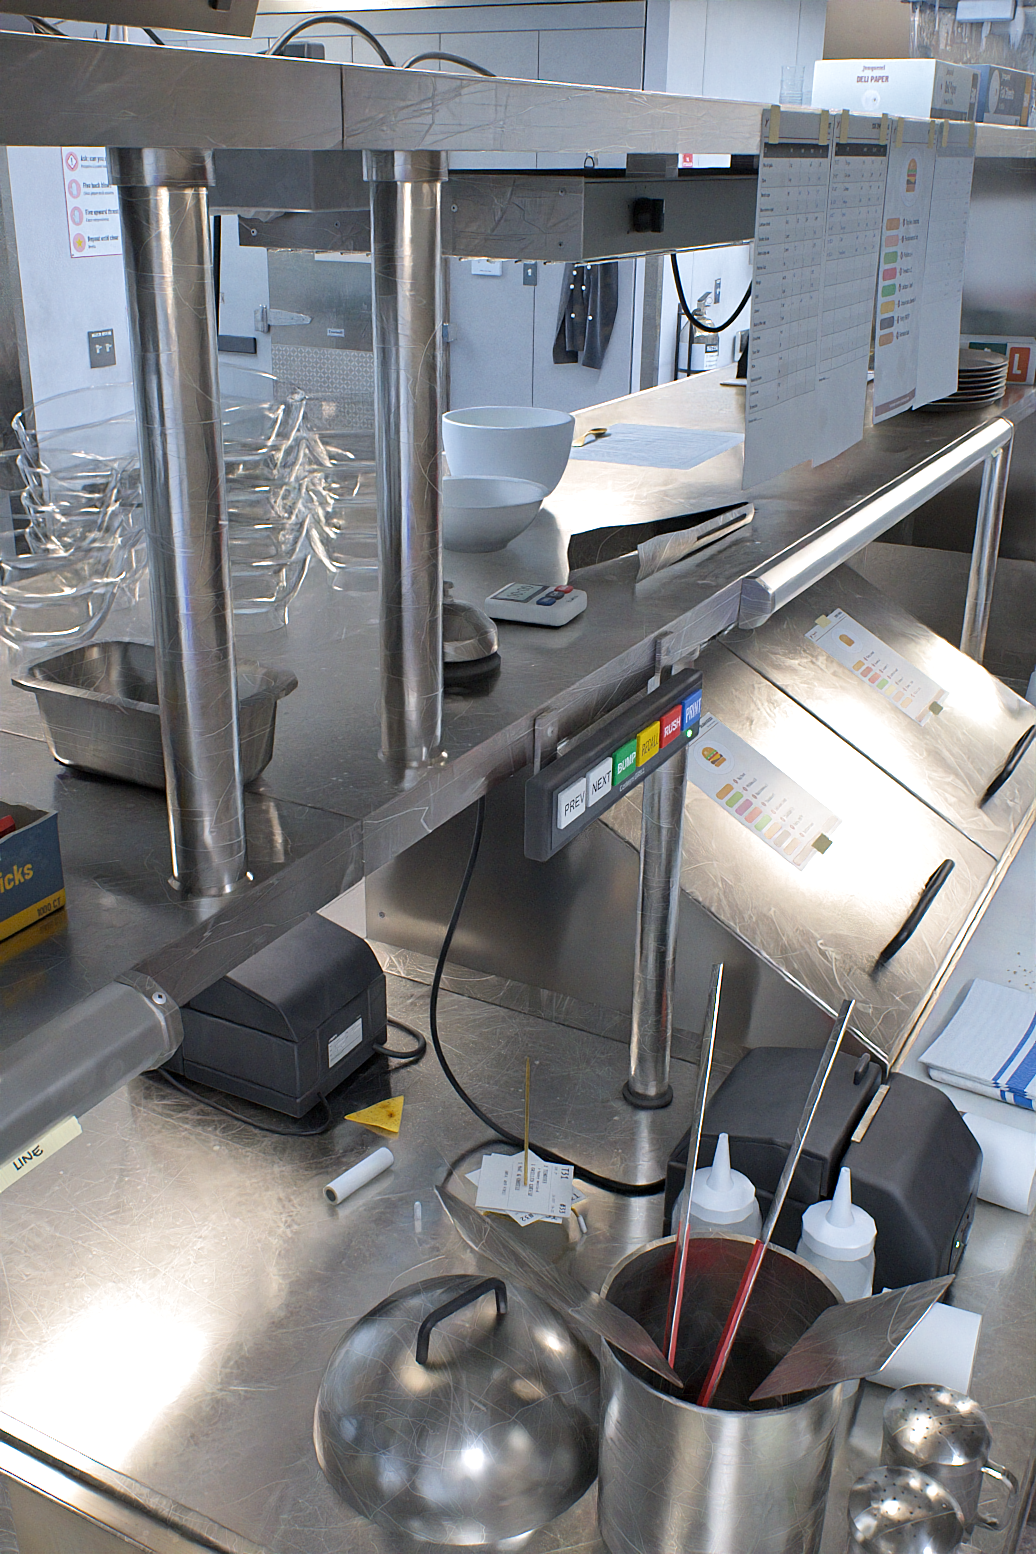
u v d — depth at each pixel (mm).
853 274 1545
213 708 774
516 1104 1551
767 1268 1077
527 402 7018
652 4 6153
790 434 1451
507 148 900
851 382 1605
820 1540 1044
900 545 2850
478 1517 1057
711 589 1386
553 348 6787
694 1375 1126
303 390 7535
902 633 2454
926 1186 1244
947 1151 1295
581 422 2237
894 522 1798
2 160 4376
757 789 1862
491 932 1774
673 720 1252
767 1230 1070
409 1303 1171
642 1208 1400
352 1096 1561
